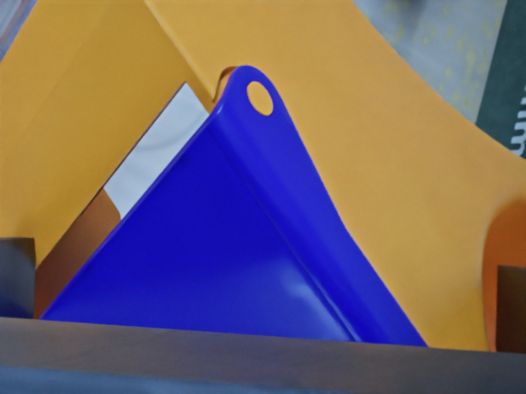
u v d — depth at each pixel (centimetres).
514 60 29.9
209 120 11.7
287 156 11.9
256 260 12.0
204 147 11.9
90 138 13.4
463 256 13.9
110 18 12.4
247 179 11.7
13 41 13.7
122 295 13.6
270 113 12.3
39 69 13.5
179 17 12.2
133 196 27.5
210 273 12.5
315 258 11.5
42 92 13.6
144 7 12.1
